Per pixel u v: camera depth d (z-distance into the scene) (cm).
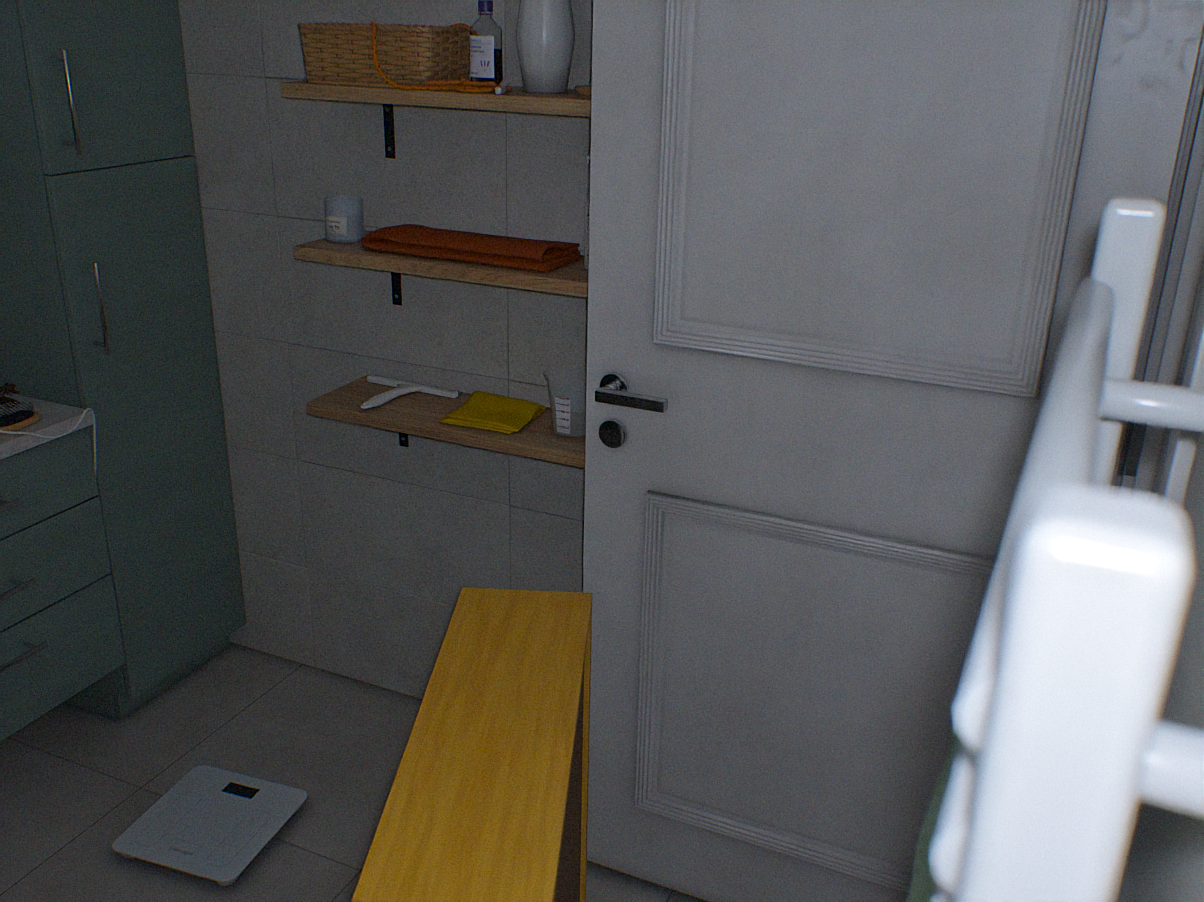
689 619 204.1
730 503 193.1
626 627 211.1
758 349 180.2
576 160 223.0
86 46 229.7
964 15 152.8
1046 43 149.8
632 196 182.0
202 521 285.2
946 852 27.4
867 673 192.5
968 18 152.7
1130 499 23.4
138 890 226.9
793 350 177.9
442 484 264.4
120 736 273.8
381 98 211.5
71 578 241.1
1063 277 158.9
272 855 236.9
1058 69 150.4
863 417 178.1
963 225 161.9
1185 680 56.6
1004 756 24.2
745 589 197.1
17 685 233.1
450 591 274.4
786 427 184.1
